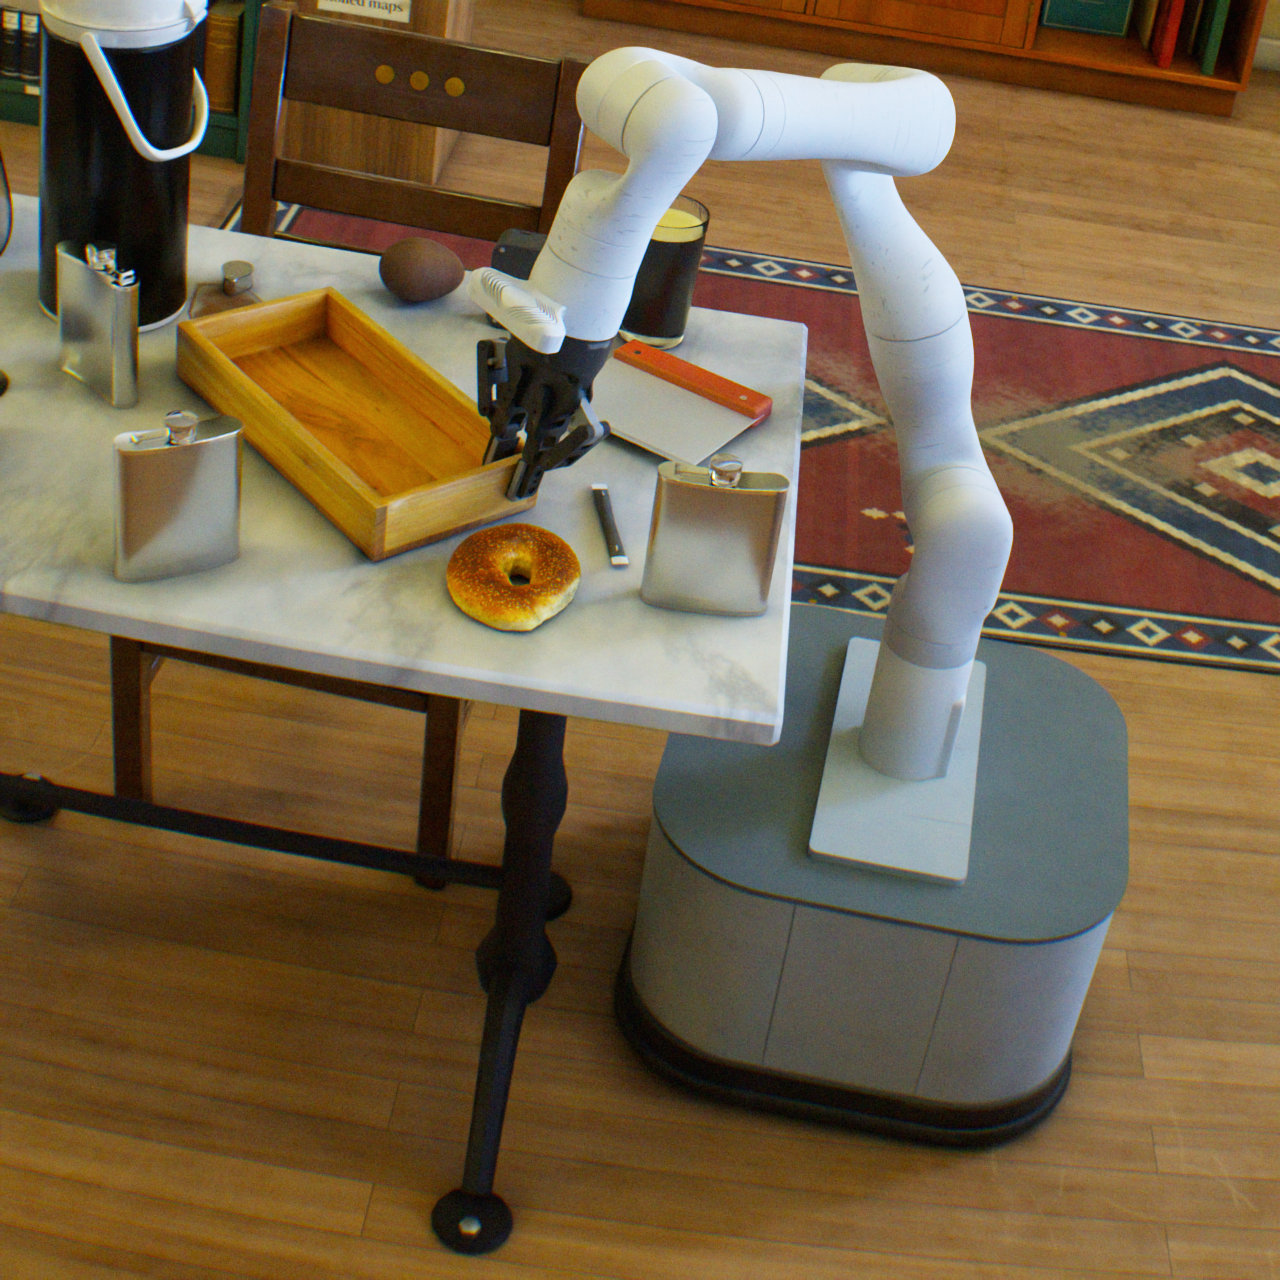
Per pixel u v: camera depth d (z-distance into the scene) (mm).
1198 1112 1899
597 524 1513
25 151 3526
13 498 1399
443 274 1775
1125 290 3762
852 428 3110
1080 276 3789
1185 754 2467
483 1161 1654
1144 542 2926
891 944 1733
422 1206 1649
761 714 1330
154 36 1558
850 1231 1703
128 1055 1741
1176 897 2209
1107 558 2870
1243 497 3093
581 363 1431
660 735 2349
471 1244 1610
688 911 1775
